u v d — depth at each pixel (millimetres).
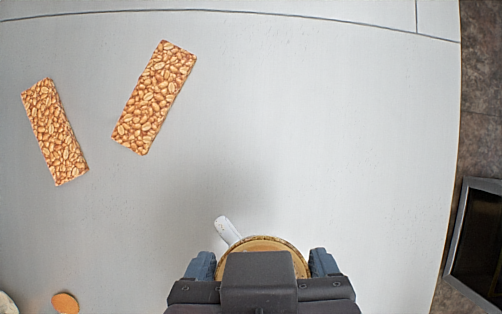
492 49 1197
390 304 364
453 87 343
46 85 315
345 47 336
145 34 328
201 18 329
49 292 350
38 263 347
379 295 362
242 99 338
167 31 329
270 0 329
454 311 1300
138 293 353
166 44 316
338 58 337
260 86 337
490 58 1200
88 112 334
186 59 318
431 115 345
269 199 347
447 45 338
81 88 331
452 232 1261
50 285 350
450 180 352
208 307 142
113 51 329
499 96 1216
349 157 346
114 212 344
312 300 147
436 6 334
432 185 352
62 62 328
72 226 344
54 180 339
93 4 323
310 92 339
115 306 354
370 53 337
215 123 339
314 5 331
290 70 336
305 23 332
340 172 347
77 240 345
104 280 350
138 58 330
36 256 346
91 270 349
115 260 349
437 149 349
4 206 339
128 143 324
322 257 199
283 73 336
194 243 349
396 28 336
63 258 347
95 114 334
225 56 333
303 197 348
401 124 345
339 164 346
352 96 341
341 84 339
